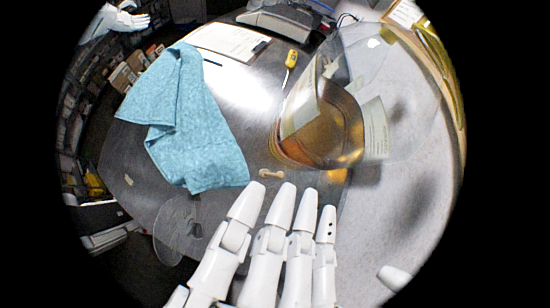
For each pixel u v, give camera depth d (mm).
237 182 217
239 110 280
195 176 200
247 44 350
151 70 255
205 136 236
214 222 205
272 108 299
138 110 220
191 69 267
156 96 240
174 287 462
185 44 303
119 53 762
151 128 213
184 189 211
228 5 1132
